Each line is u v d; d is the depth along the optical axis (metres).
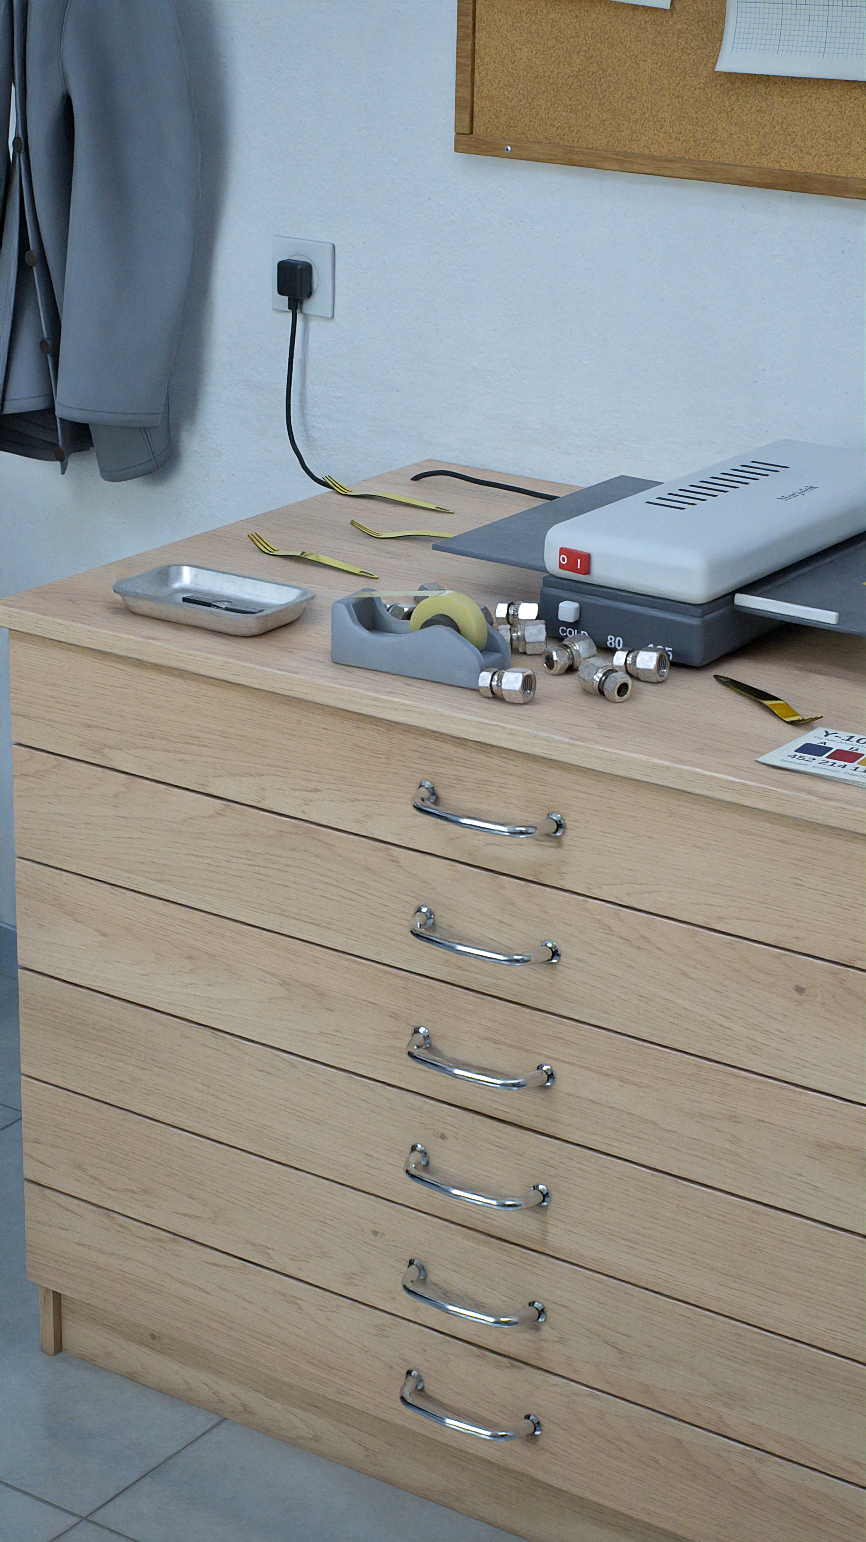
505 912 2.517
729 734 2.436
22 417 3.488
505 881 2.508
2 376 3.402
